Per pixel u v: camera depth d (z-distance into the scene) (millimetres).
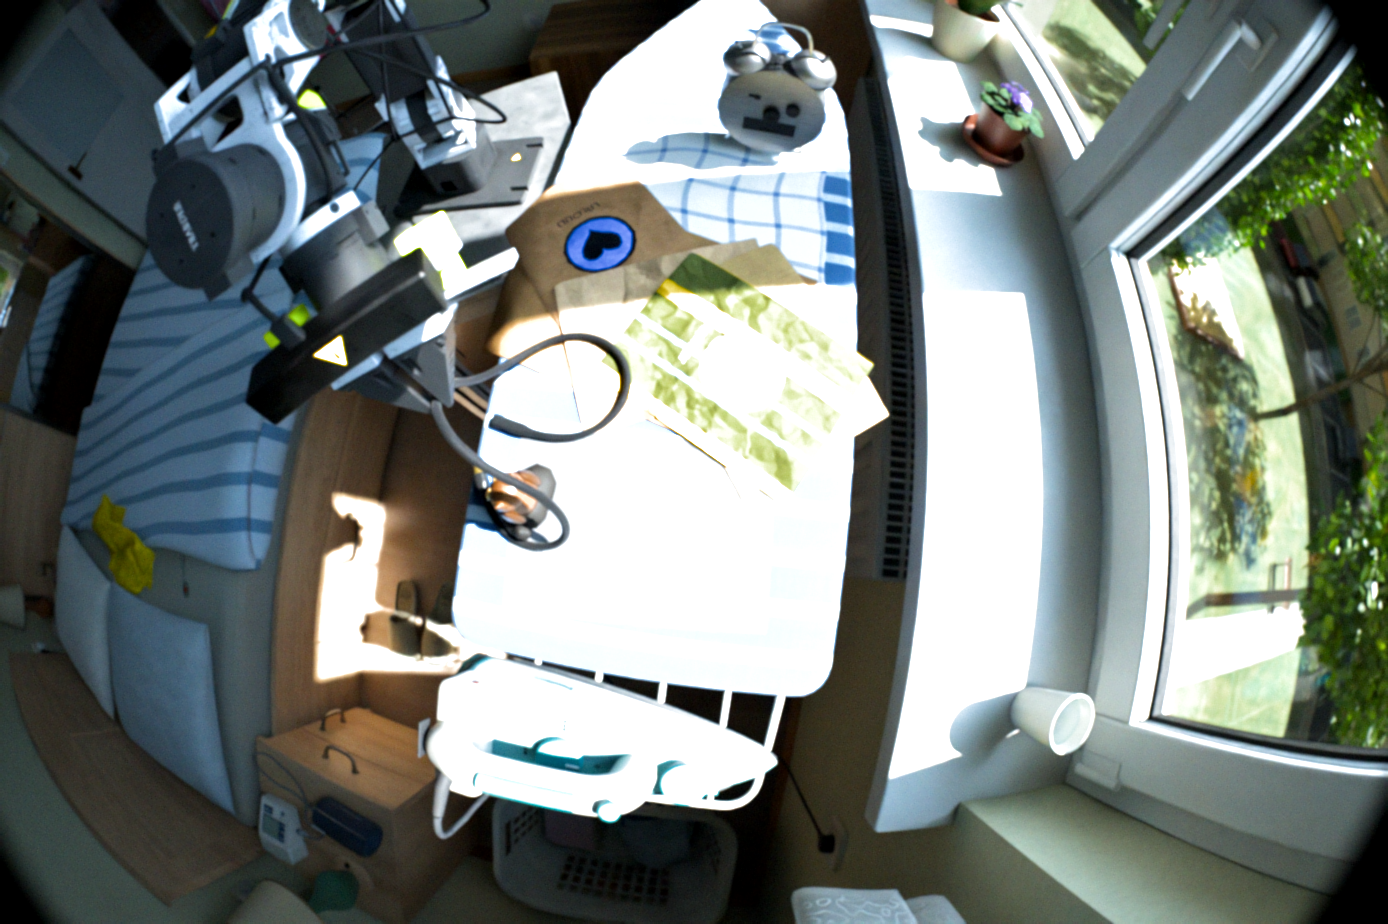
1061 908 177
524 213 516
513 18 1415
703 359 454
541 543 416
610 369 456
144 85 987
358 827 634
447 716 322
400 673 1228
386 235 562
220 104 116
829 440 439
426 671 1230
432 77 235
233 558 756
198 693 645
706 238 487
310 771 708
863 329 753
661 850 998
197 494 772
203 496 771
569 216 497
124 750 566
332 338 191
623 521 430
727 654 403
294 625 938
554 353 464
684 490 434
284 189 156
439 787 293
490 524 433
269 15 103
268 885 423
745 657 402
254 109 125
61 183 712
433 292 204
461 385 375
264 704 823
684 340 459
